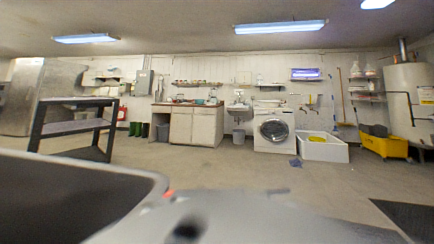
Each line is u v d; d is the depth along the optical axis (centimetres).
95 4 185.3
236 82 288.8
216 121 226.9
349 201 118.1
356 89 238.9
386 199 120.9
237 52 298.8
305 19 195.1
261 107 235.2
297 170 163.8
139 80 314.2
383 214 105.9
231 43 267.1
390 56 230.2
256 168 166.8
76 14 206.3
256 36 240.7
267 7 177.2
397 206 112.7
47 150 207.2
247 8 180.3
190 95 300.6
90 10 196.7
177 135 231.7
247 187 133.5
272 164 176.5
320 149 188.7
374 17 185.6
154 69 325.1
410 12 174.8
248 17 196.3
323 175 154.6
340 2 164.9
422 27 200.3
